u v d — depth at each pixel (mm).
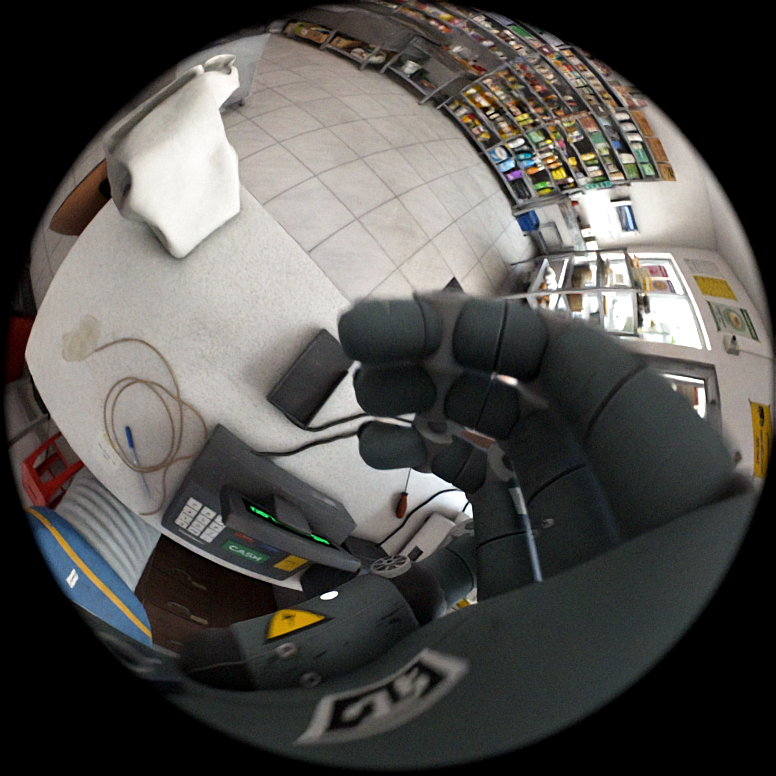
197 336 269
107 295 147
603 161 771
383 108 1071
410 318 65
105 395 170
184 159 85
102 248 108
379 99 1013
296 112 749
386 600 53
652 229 962
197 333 268
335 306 387
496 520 71
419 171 1408
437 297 66
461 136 1617
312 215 1082
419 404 90
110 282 145
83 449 127
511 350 59
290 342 355
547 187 1679
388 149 1221
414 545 535
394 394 85
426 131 1361
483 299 65
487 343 63
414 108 1222
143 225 157
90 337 136
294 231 1053
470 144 1709
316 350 366
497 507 75
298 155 912
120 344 184
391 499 515
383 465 97
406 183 1368
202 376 282
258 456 322
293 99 669
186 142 66
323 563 220
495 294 2071
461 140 1623
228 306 290
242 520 171
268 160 825
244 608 735
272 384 348
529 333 56
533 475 57
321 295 370
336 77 697
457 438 101
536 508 50
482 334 63
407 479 517
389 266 1412
